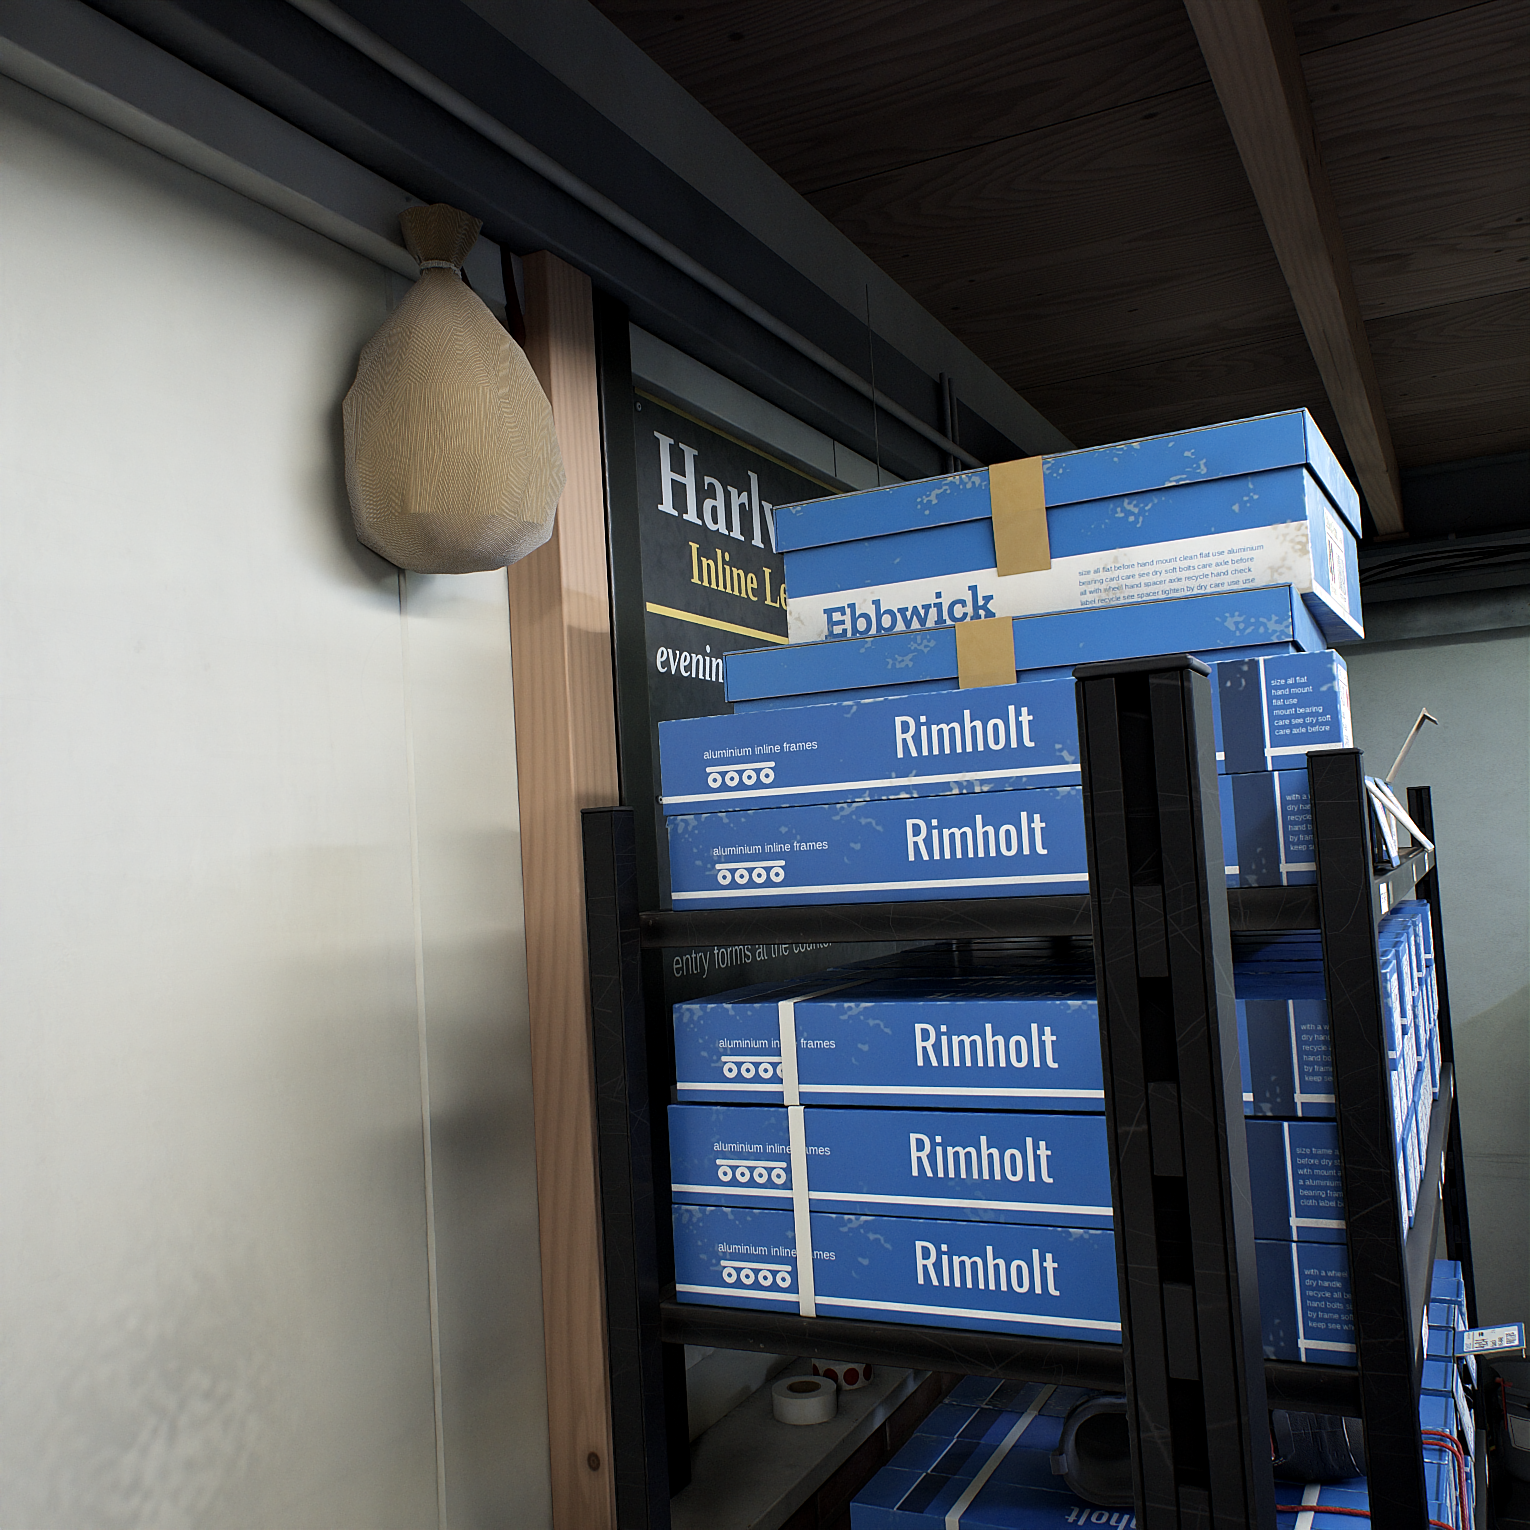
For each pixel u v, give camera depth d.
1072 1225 0.991
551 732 1.518
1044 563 1.267
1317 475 1.207
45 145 1.075
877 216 2.471
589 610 1.559
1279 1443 1.323
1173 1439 0.368
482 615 1.505
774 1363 1.956
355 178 1.319
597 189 1.614
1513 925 4.518
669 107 1.984
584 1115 1.487
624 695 1.629
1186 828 0.369
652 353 1.789
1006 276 2.765
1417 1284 1.071
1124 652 1.154
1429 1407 1.512
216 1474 1.118
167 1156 1.100
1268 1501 0.374
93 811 1.065
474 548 1.297
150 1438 1.068
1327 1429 1.330
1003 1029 1.017
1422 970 1.639
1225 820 0.959
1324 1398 0.910
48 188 1.074
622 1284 1.096
